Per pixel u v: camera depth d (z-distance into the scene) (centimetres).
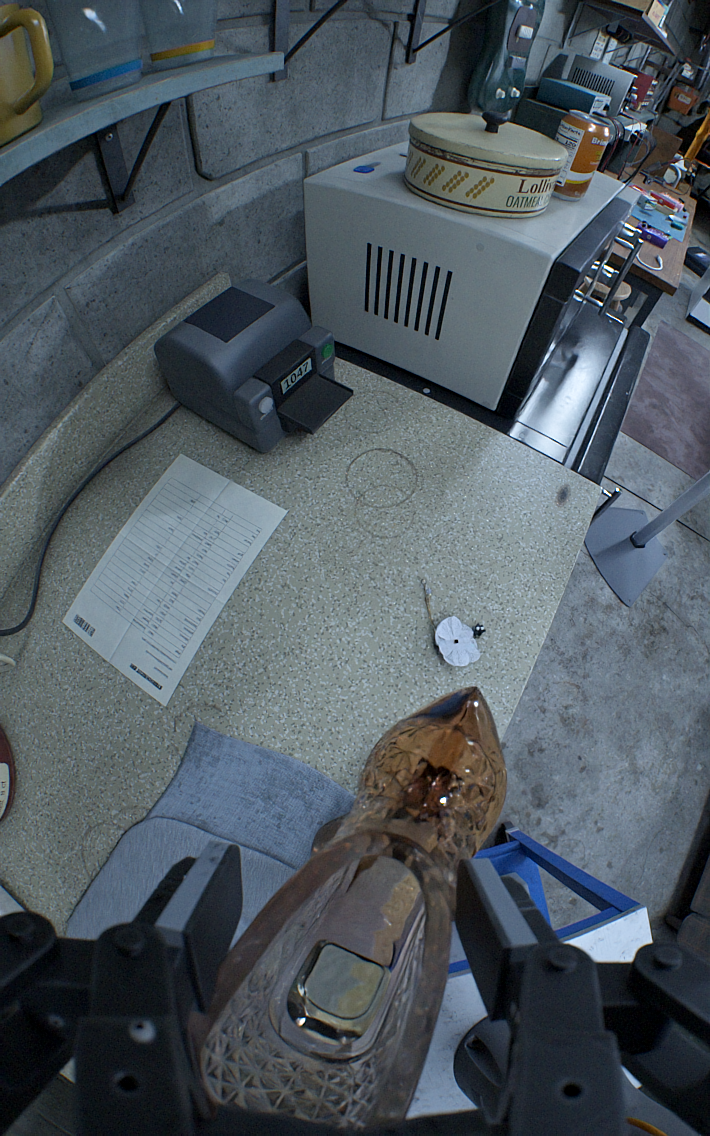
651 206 132.6
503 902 7.5
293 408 42.2
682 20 118.2
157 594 37.6
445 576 44.8
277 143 35.9
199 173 30.5
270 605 40.0
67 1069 14.6
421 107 51.8
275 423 42.2
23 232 17.2
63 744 30.1
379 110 45.0
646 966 5.2
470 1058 36.0
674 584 159.9
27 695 30.3
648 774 132.2
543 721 131.8
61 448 34.0
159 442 43.0
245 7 15.5
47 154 9.6
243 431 41.7
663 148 148.1
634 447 180.6
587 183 41.2
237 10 15.3
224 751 34.3
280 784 34.6
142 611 36.6
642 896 116.7
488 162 30.9
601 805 125.7
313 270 48.0
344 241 42.5
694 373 214.8
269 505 43.3
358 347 58.6
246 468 44.3
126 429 42.6
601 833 122.4
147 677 34.7
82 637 34.0
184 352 33.7
